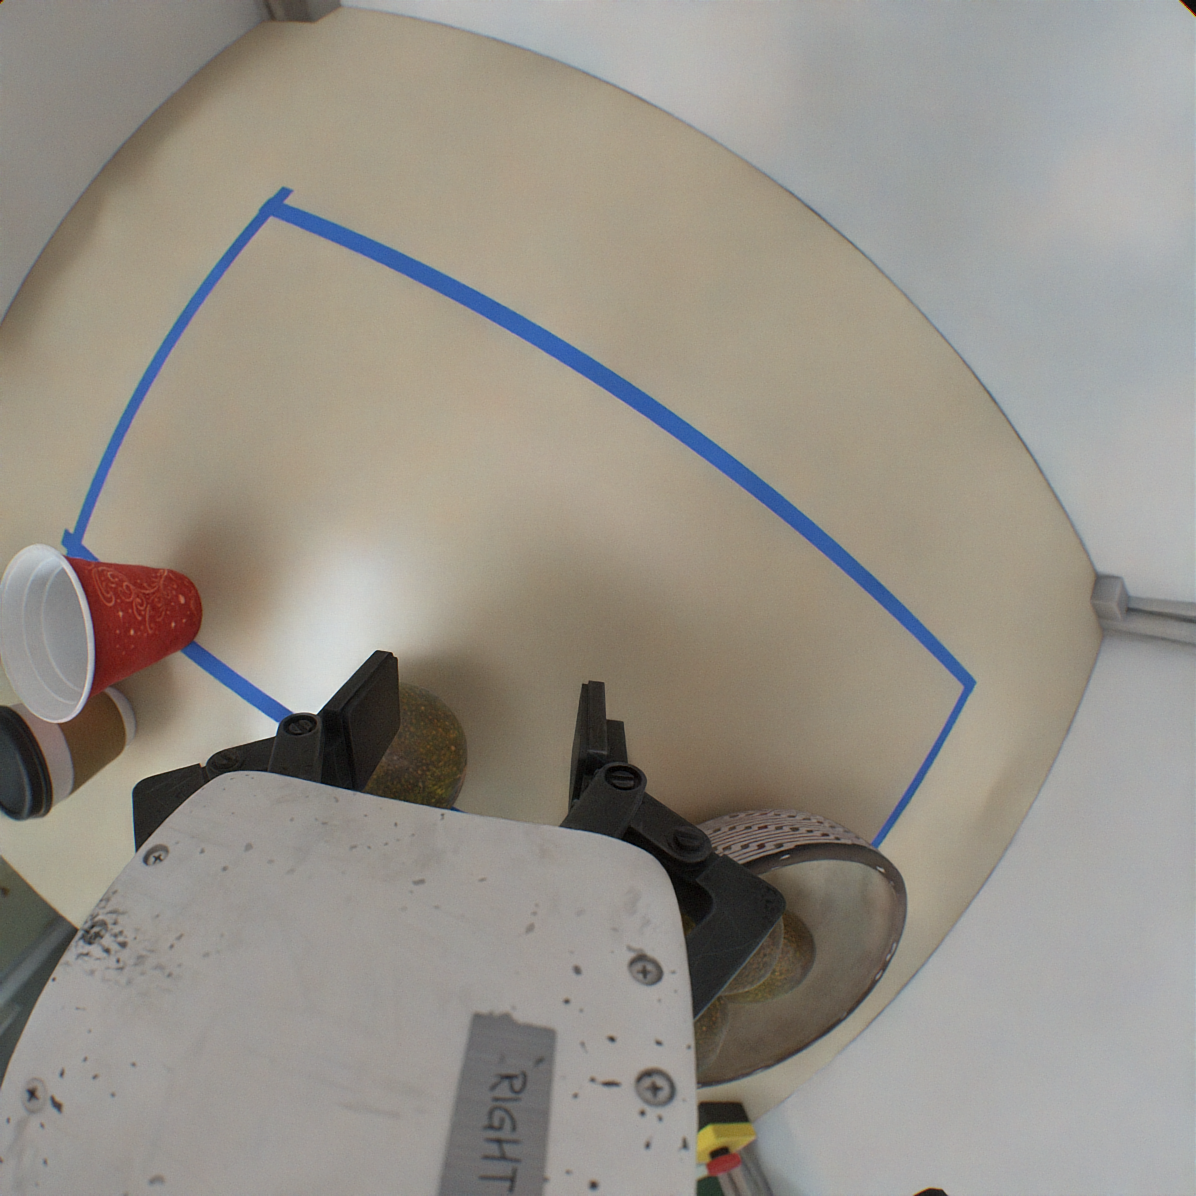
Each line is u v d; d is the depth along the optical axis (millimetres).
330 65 182
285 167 197
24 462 186
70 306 176
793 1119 354
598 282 245
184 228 189
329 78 185
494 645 262
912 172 179
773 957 190
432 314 233
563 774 278
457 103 209
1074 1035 183
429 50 194
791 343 268
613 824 95
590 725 126
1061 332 199
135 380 201
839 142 190
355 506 240
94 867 227
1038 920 295
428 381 238
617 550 267
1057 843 324
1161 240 87
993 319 237
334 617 245
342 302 222
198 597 227
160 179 174
